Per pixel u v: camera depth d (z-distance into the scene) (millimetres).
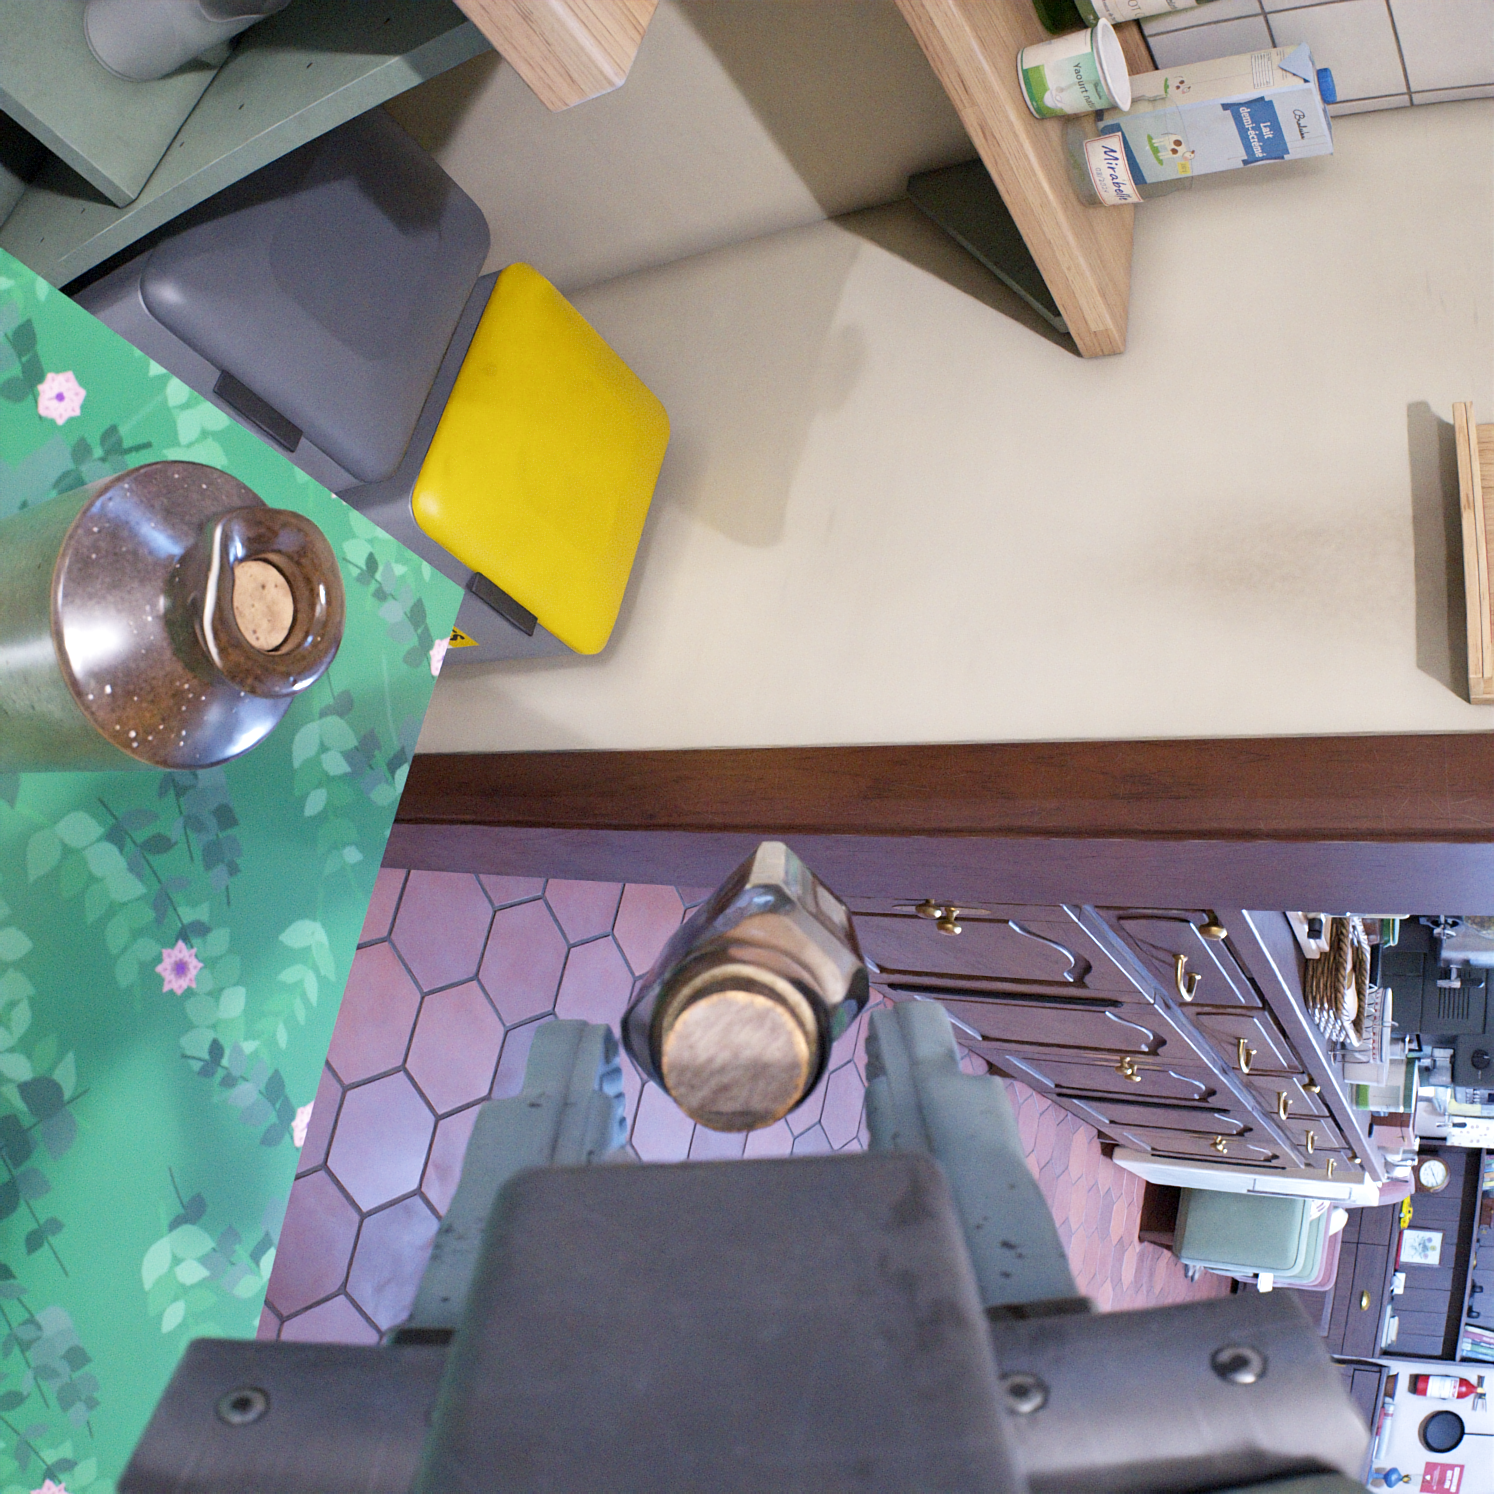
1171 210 1067
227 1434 86
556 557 1076
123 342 373
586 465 1105
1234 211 1028
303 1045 432
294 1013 429
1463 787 725
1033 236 928
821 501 1143
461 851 1314
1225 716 851
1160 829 835
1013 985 2017
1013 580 994
